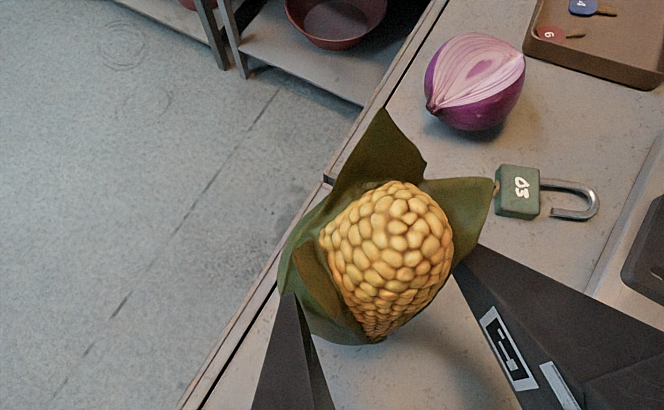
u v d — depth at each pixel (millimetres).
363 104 1350
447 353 274
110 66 1644
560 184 307
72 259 1356
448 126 338
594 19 373
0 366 1240
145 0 1594
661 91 346
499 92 279
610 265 275
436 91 300
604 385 85
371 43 1443
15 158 1499
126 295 1309
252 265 1337
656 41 363
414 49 372
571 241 301
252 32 1472
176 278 1326
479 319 144
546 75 355
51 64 1653
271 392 117
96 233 1387
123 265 1345
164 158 1487
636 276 262
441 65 298
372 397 265
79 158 1494
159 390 1205
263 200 1419
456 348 275
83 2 1771
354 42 1379
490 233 304
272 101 1568
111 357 1241
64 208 1423
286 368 122
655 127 334
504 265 129
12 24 1731
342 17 1485
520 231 304
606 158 325
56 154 1502
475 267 133
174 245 1367
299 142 1500
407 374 270
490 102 282
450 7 385
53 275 1337
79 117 1559
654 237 272
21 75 1635
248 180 1448
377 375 270
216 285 1315
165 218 1402
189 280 1323
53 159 1494
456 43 298
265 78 1608
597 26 370
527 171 305
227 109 1559
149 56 1659
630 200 302
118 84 1611
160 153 1495
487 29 375
